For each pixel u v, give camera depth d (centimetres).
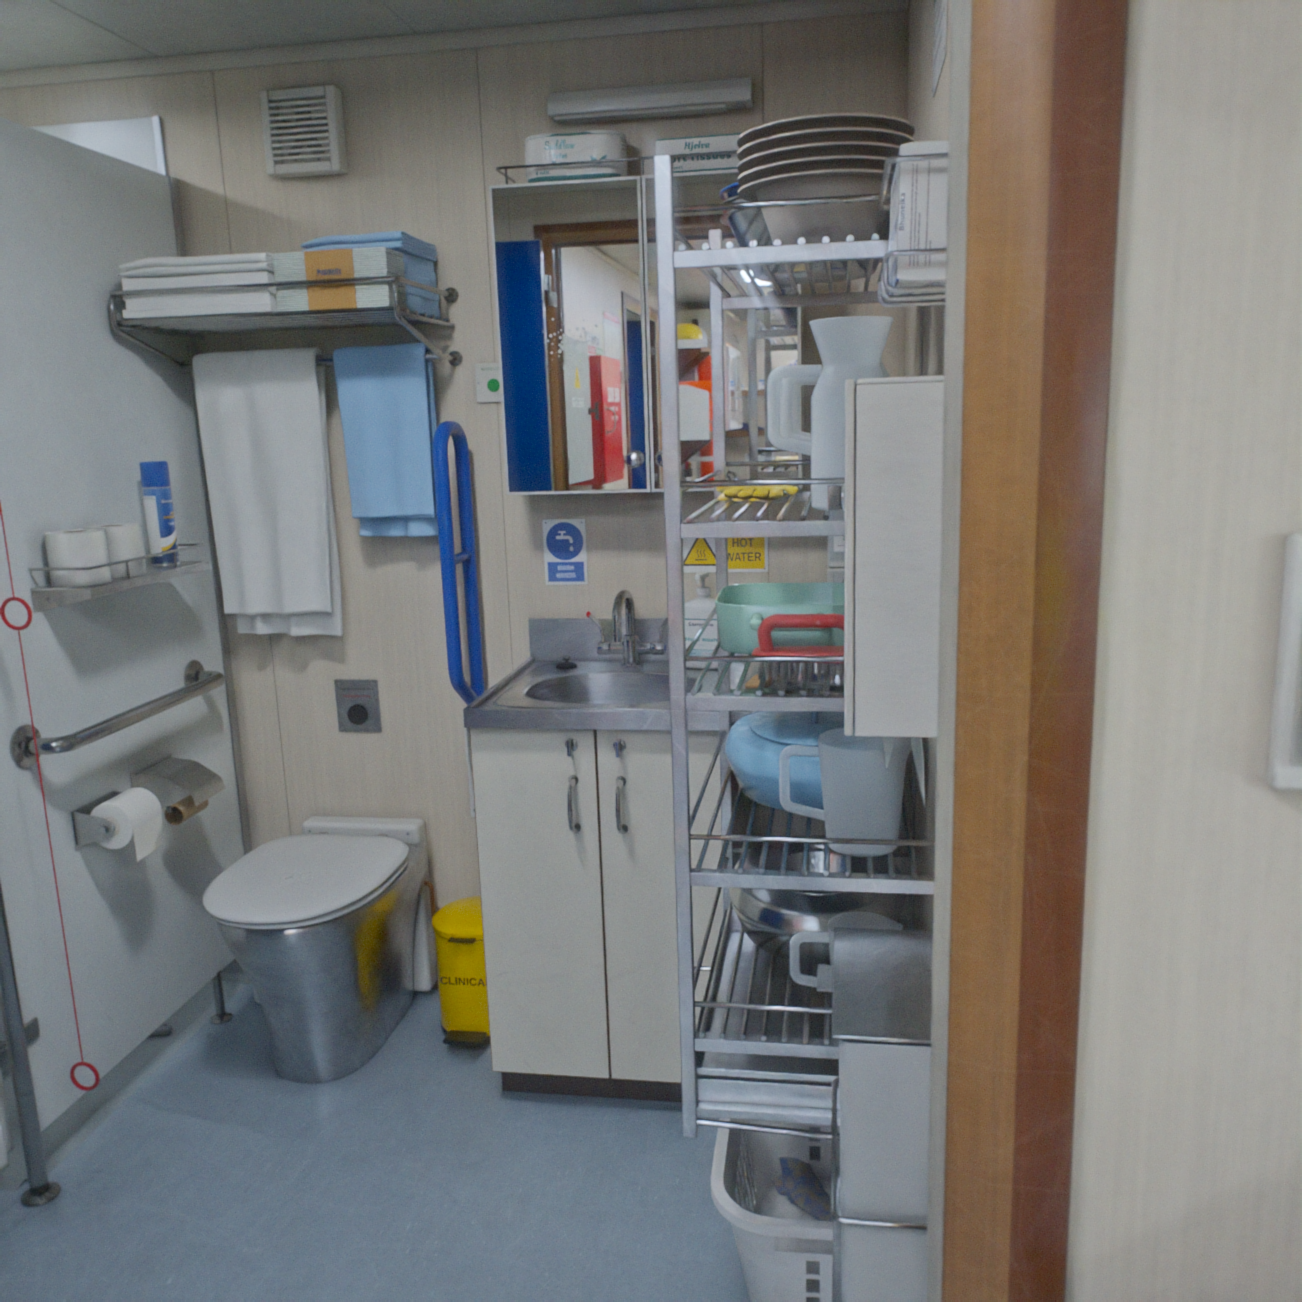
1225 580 52.8
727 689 202.1
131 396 239.5
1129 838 56.0
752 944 204.7
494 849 224.5
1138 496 52.7
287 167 246.5
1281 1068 57.2
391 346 244.6
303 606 258.7
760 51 231.2
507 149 242.9
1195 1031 57.5
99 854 229.5
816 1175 210.7
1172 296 50.7
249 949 231.1
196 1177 217.6
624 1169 216.0
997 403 51.9
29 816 209.7
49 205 214.6
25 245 208.4
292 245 254.4
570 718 213.4
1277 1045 57.0
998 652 54.0
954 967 58.5
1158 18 48.6
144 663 244.2
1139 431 52.1
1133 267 50.7
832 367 141.0
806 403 244.1
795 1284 169.3
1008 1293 60.7
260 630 263.9
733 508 251.1
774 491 166.4
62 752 208.2
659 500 253.3
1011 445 51.8
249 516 257.0
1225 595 53.0
